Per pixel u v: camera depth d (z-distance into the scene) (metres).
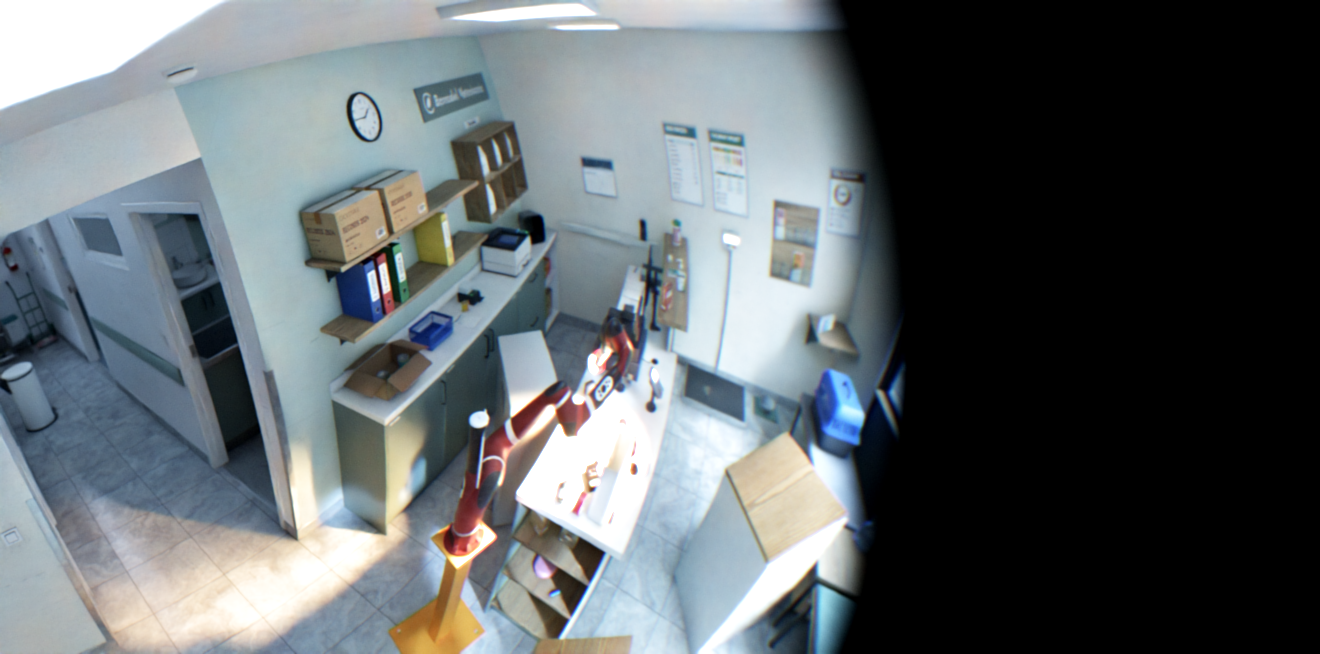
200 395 3.853
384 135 2.535
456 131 2.715
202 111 2.251
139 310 4.228
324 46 1.914
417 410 2.366
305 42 1.528
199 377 3.835
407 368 2.351
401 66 2.496
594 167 1.934
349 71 2.404
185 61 1.261
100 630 2.684
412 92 2.549
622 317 1.280
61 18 0.361
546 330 2.877
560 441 1.299
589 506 0.906
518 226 3.104
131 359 5.133
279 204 2.430
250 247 2.432
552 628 0.993
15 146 2.099
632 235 1.663
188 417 4.187
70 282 7.347
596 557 0.816
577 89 1.762
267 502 3.395
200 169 2.350
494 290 2.654
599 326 2.365
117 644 2.732
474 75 2.699
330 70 2.373
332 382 2.702
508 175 2.704
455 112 2.690
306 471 2.806
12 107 1.049
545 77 2.096
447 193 2.507
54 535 2.586
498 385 2.297
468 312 2.640
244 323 2.620
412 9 0.935
